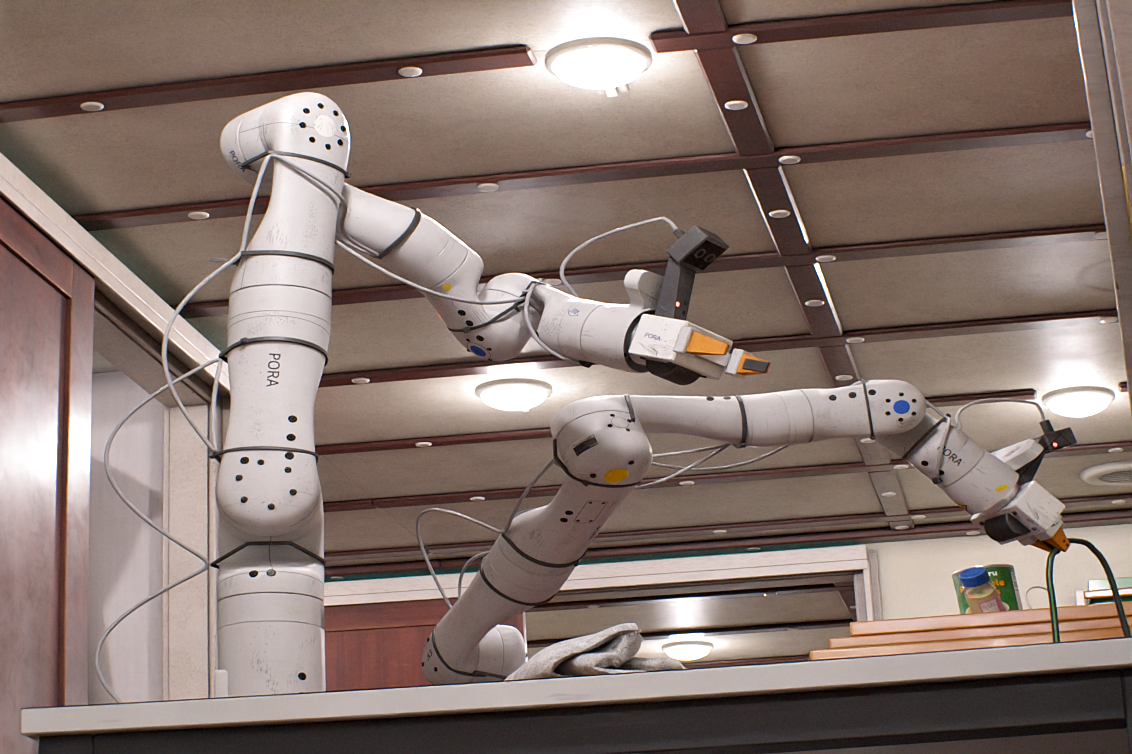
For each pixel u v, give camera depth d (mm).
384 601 5983
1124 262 1425
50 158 3664
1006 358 4690
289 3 3218
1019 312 4446
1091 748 2285
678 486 5455
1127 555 5780
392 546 5872
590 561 5969
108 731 2050
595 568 5924
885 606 5836
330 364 4604
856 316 4441
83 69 3380
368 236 2696
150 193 3806
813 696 1964
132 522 4493
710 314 4409
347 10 3243
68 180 3745
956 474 3060
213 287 4203
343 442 5070
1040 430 5142
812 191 3884
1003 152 3755
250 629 2422
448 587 5969
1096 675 1930
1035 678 1937
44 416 3642
